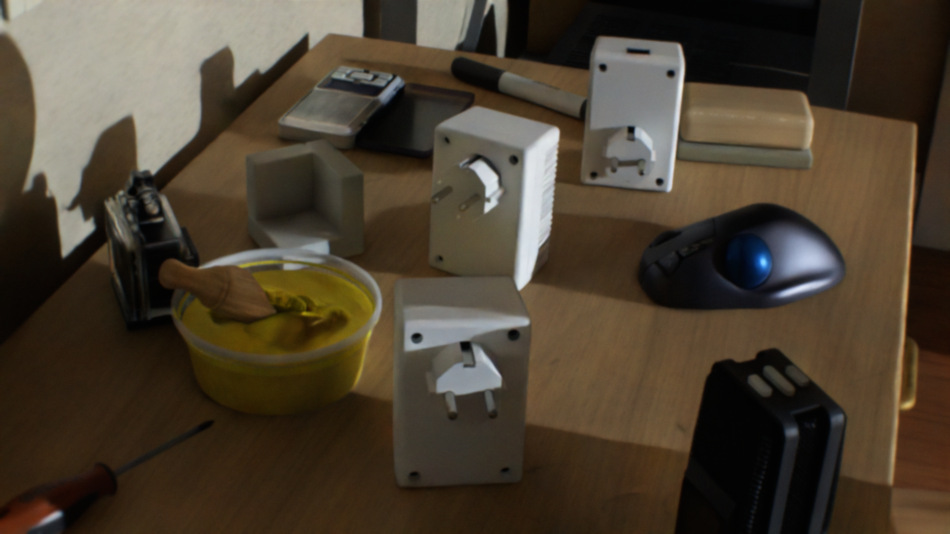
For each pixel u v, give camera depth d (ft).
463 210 2.875
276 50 4.095
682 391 2.773
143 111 3.376
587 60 5.651
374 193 3.416
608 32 5.919
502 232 3.001
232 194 3.384
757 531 2.037
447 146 2.983
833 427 1.981
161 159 3.514
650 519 2.445
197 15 3.561
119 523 2.375
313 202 3.216
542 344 2.894
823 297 3.093
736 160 3.617
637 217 3.367
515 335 2.385
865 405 2.753
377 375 2.779
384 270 3.115
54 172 3.028
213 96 3.741
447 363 2.328
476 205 2.931
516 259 3.011
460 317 2.357
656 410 2.717
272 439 2.592
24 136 2.886
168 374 2.750
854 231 3.355
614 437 2.640
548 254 3.203
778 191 3.513
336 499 2.458
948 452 7.172
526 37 7.114
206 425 2.552
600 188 3.485
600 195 3.454
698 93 3.651
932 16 8.374
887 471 2.578
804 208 3.443
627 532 2.414
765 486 1.995
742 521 2.029
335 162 3.109
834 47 4.356
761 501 2.009
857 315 3.035
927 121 8.679
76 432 2.580
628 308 3.023
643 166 3.340
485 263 3.051
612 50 3.378
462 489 2.495
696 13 6.337
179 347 2.830
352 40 4.234
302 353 2.608
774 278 3.046
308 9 4.274
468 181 2.918
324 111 3.661
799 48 5.875
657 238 3.113
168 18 3.412
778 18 6.251
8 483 2.446
